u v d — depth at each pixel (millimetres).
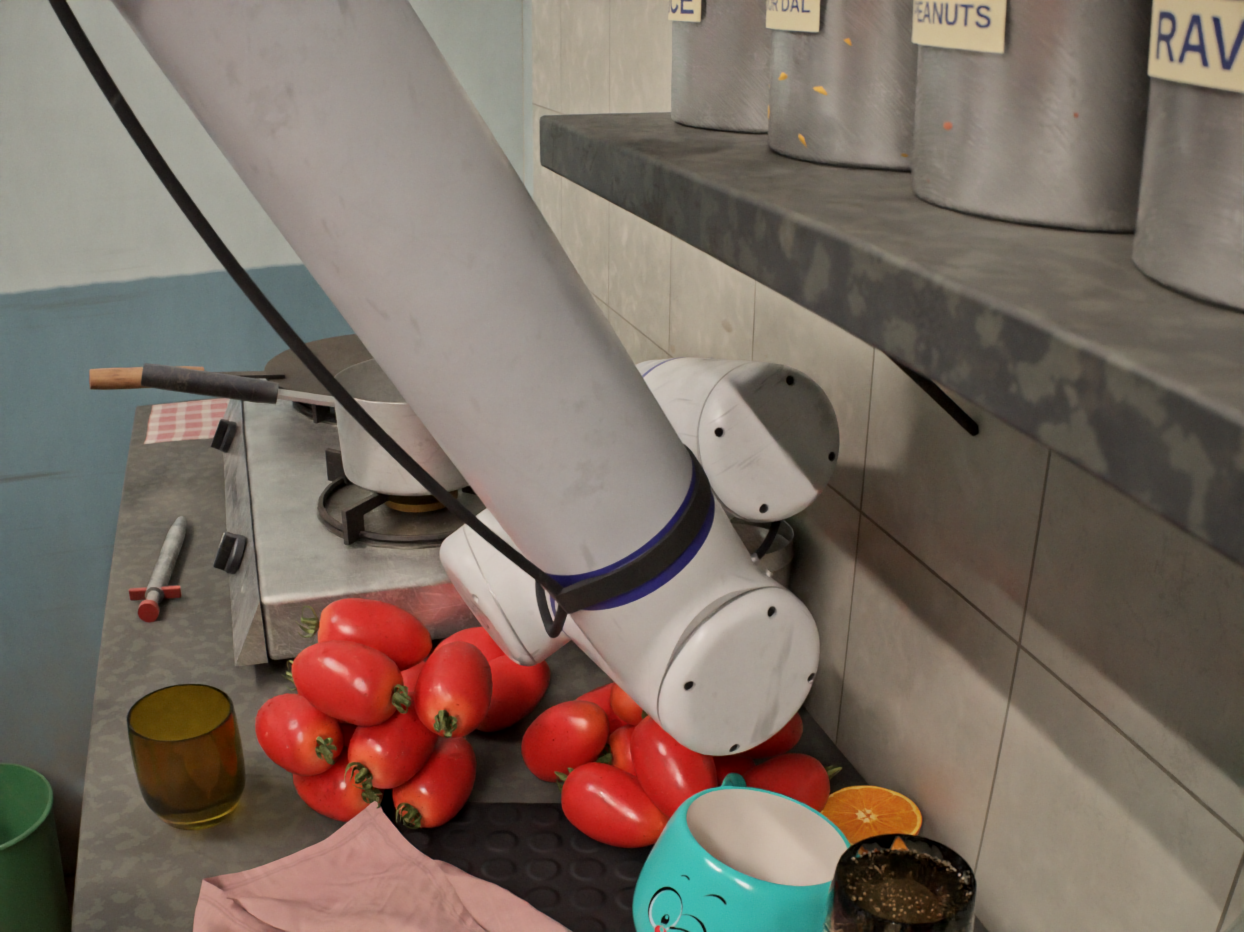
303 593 1002
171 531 1264
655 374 848
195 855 814
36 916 1708
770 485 754
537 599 694
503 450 544
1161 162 303
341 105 446
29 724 1834
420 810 823
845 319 367
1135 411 245
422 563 1052
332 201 467
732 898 631
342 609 839
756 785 798
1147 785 585
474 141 487
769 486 754
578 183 627
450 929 716
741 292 1027
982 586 723
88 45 405
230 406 1536
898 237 360
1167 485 238
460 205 483
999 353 292
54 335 1631
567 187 1504
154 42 434
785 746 843
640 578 591
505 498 568
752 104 599
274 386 1089
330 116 446
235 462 1345
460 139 480
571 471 553
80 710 1852
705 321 1114
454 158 478
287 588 1007
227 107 445
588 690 1023
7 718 1819
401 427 1059
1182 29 281
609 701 916
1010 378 289
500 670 951
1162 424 238
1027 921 700
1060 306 287
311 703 798
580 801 815
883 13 468
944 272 317
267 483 1216
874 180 467
